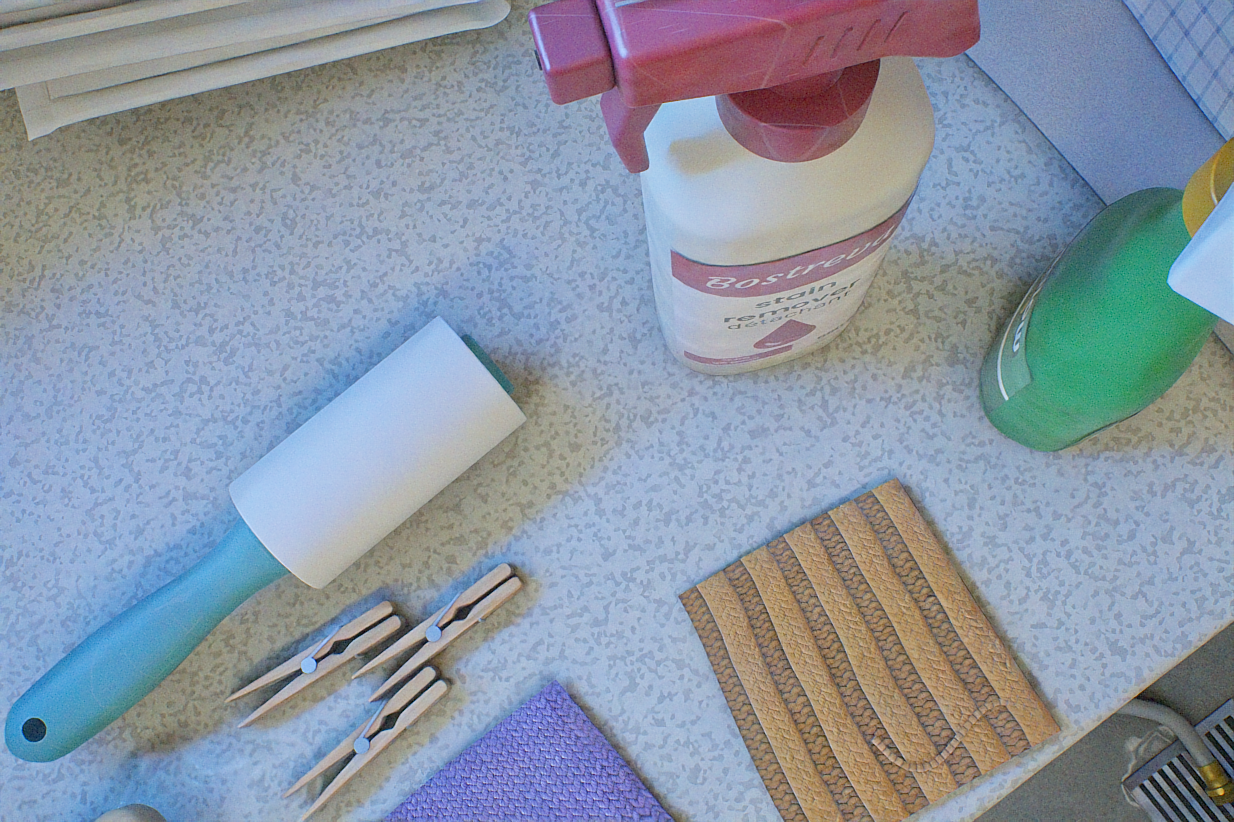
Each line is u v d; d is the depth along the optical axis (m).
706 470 0.474
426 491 0.446
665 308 0.422
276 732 0.464
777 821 0.446
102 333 0.500
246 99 0.517
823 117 0.278
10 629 0.478
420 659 0.456
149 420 0.492
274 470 0.435
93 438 0.491
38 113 0.479
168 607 0.440
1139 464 0.464
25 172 0.517
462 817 0.448
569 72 0.241
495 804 0.448
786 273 0.352
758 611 0.457
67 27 0.475
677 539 0.469
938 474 0.468
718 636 0.456
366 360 0.491
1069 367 0.381
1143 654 0.450
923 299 0.482
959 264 0.484
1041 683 0.450
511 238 0.497
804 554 0.459
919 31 0.259
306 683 0.457
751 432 0.476
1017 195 0.488
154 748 0.465
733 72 0.252
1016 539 0.461
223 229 0.506
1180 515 0.459
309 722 0.464
